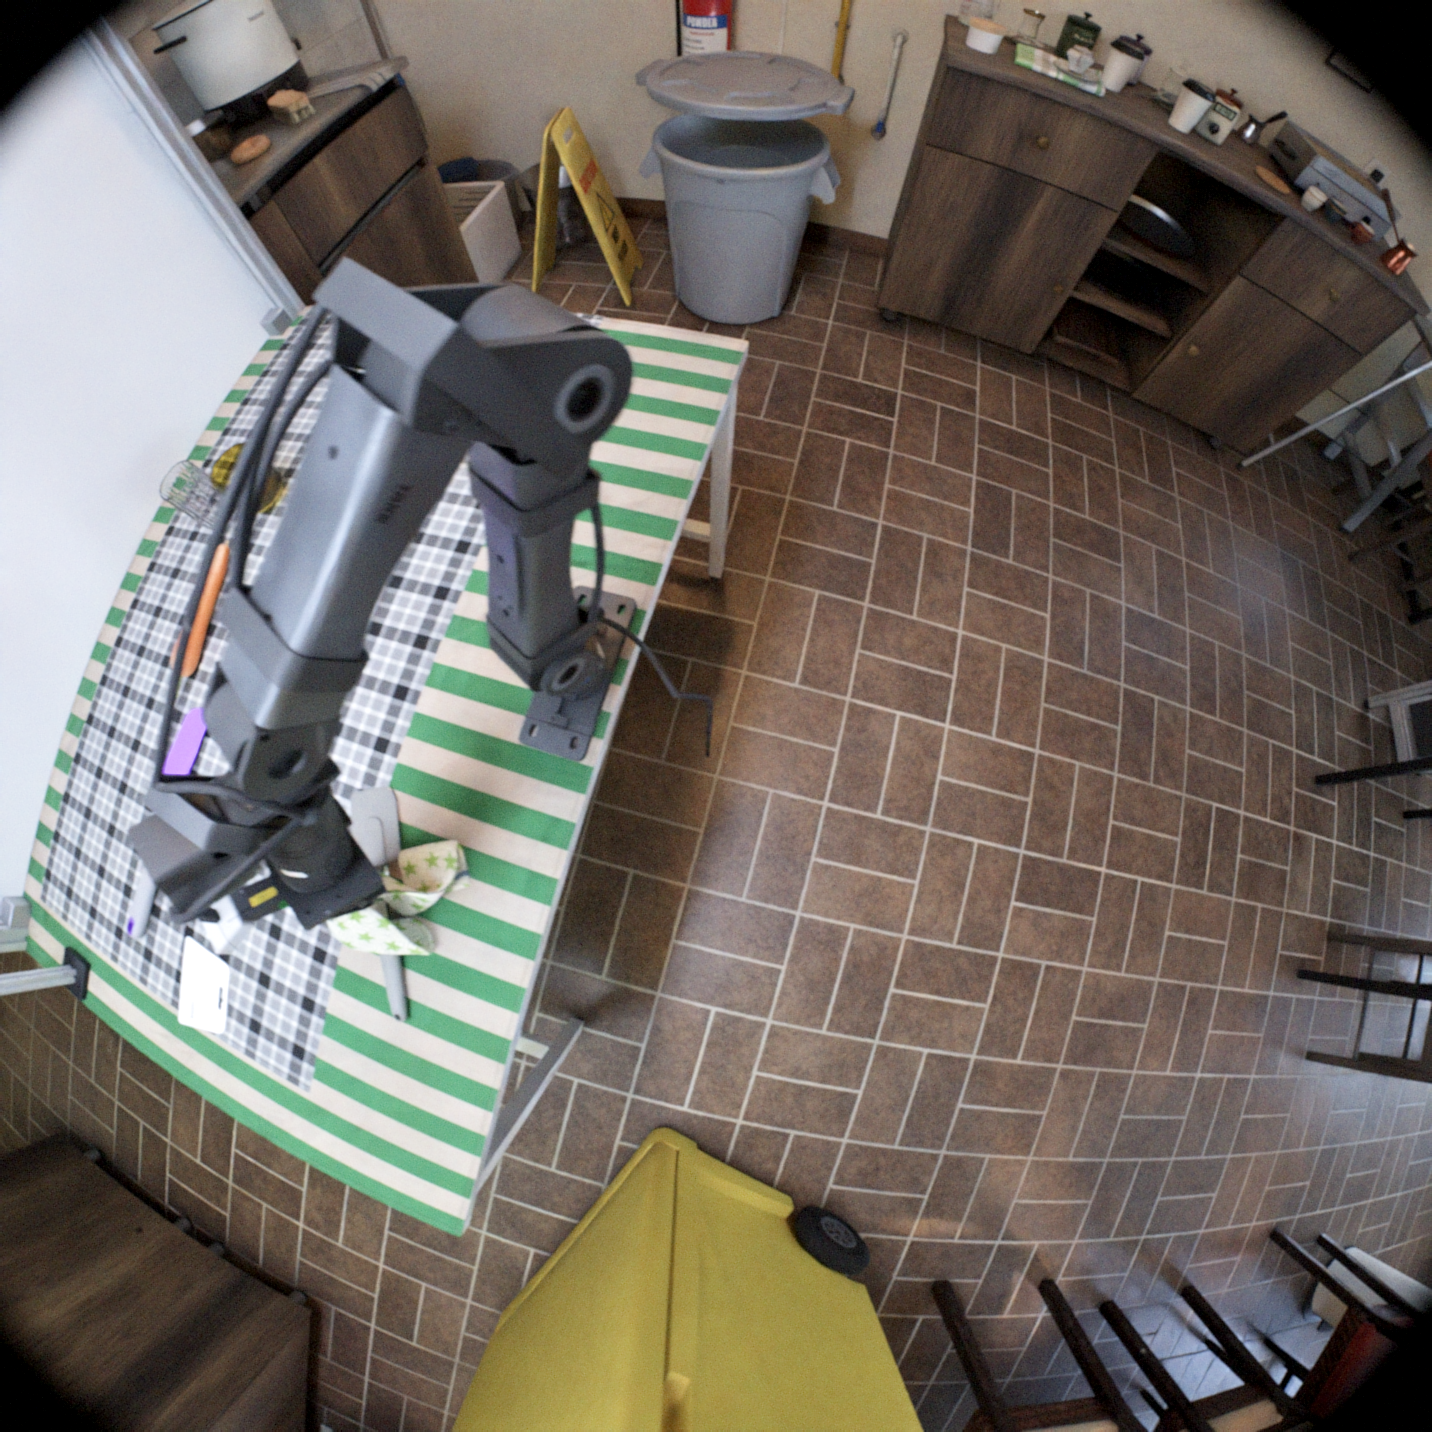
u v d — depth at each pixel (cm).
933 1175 109.0
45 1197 72.9
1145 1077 112.0
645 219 173.2
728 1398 45.9
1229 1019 114.0
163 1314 65.6
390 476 19.4
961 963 120.2
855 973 120.2
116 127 30.5
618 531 62.2
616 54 110.8
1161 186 102.2
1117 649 136.1
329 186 79.6
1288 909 119.7
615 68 115.7
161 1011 50.2
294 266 82.9
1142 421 154.1
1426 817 114.2
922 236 120.8
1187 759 129.6
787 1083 115.0
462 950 52.9
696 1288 64.3
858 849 126.0
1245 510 147.7
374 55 102.1
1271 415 122.6
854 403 151.9
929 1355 96.3
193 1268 82.9
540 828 55.5
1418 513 149.3
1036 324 135.1
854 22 90.3
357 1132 48.3
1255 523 146.7
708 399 66.3
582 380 22.4
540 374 20.3
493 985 52.2
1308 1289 88.6
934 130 90.5
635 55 110.8
